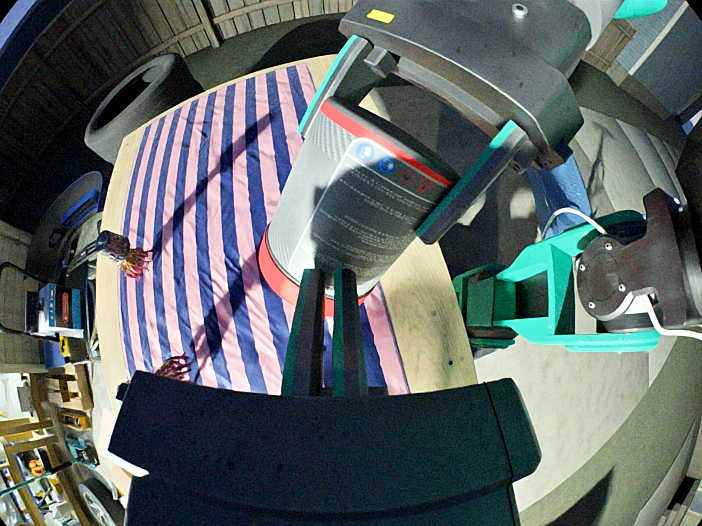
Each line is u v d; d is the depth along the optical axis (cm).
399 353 32.8
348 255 9.9
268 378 31.8
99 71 118.9
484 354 91.3
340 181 8.0
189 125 43.9
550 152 5.7
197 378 31.5
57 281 105.3
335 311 7.7
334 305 7.9
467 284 59.2
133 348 32.1
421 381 31.8
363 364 6.1
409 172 7.3
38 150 125.9
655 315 10.8
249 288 34.8
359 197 8.1
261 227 37.1
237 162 40.3
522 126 5.9
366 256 10.0
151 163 41.7
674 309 6.9
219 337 33.1
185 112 45.5
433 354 32.6
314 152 8.2
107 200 40.1
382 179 7.6
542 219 112.5
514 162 7.2
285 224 10.3
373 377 31.9
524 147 6.6
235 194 38.6
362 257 10.0
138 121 56.8
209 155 41.0
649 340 11.3
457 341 33.0
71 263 119.1
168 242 36.7
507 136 6.2
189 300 34.4
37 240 90.0
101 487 67.8
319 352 6.6
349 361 6.0
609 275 16.1
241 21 171.6
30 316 45.2
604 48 165.4
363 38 7.4
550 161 6.6
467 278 59.6
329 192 8.4
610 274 16.0
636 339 12.6
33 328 45.5
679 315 6.3
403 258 35.9
